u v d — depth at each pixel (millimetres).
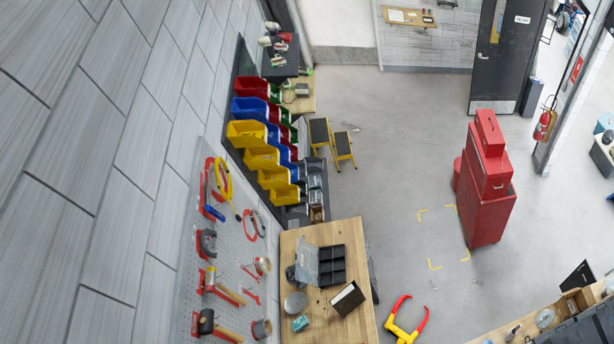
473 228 3060
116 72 799
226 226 1332
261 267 1572
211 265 1162
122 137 801
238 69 1715
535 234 3999
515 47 4043
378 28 3949
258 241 1651
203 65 1338
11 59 520
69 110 633
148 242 857
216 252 1215
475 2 4290
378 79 4343
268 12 3090
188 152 1141
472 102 4484
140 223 833
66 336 555
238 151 1586
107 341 652
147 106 927
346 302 1811
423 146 4028
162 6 1055
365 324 1944
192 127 1192
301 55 3653
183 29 1194
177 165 1059
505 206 2910
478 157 2537
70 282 582
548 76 6239
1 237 467
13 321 464
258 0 2260
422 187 3697
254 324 1410
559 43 7279
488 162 2463
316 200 2615
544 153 4253
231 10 1728
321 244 2083
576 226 4358
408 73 4655
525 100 4935
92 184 678
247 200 1596
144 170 880
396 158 3764
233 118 1558
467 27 4546
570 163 5040
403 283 3033
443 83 4848
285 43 2362
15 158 506
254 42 2073
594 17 2972
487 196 2662
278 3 3110
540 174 4606
